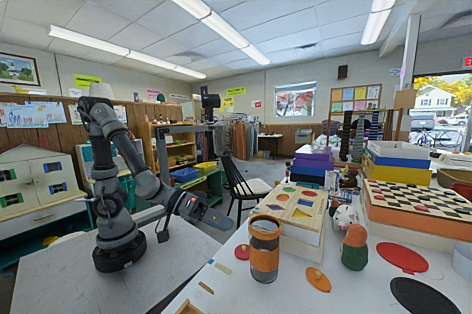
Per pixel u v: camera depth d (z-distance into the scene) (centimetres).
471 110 437.3
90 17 231.0
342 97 425.2
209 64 450.3
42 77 323.9
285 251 51.4
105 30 266.3
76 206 164.5
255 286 40.6
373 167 87.8
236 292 39.2
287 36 311.0
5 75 281.9
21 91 151.1
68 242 66.8
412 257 46.6
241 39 303.9
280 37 314.3
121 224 55.0
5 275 122.0
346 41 333.3
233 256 50.2
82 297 44.5
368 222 58.0
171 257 58.9
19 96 148.1
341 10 236.5
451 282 38.7
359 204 78.7
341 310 34.5
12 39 268.2
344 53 394.7
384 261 46.2
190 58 400.4
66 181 160.8
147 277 51.0
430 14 241.9
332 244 53.8
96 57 369.7
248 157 330.1
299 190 72.0
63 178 158.6
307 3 221.7
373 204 56.4
